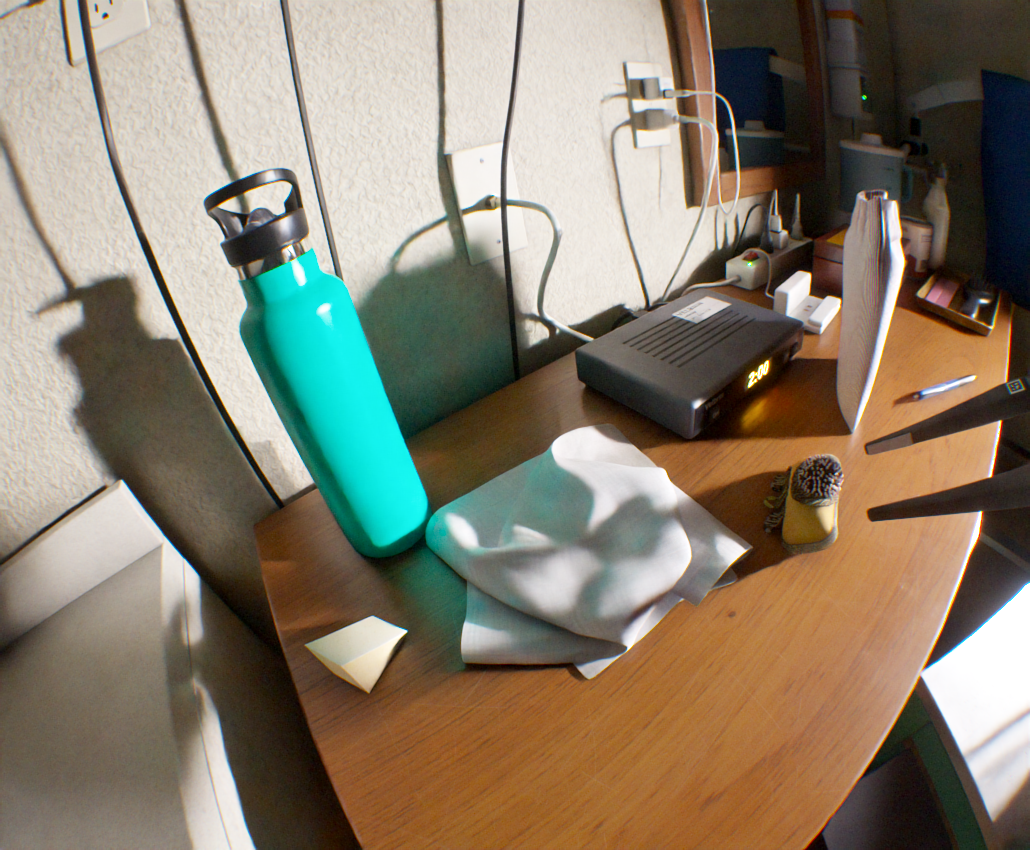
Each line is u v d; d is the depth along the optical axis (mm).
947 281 540
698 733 198
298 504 409
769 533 288
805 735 178
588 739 210
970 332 424
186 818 148
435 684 251
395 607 302
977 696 183
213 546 400
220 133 260
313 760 365
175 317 259
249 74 248
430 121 351
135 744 181
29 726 175
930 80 767
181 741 194
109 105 192
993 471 1120
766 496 314
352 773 208
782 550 274
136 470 326
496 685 245
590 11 366
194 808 159
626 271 563
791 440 353
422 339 448
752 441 363
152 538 325
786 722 187
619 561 279
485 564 284
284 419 266
